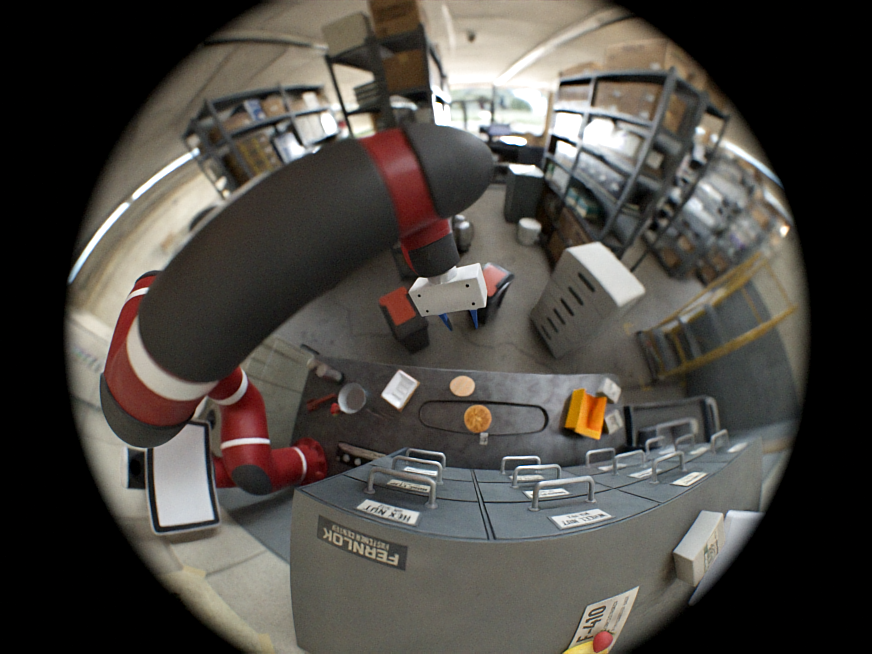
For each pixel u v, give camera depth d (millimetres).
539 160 3121
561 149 1304
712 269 1384
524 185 1981
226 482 208
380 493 183
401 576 88
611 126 573
